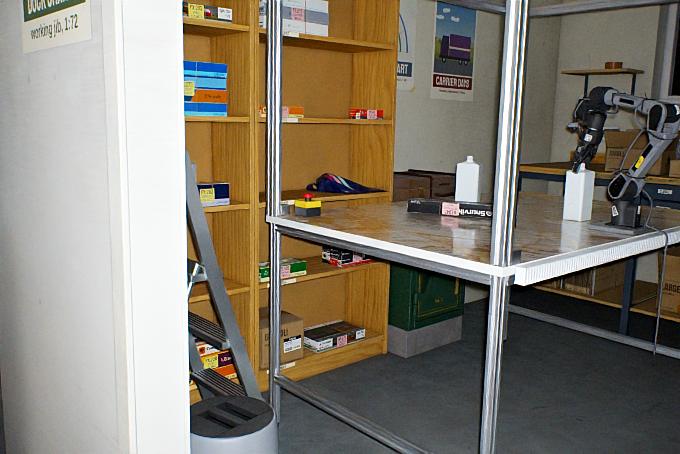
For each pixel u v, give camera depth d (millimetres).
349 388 2797
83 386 1426
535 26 4222
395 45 2960
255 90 2484
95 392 1373
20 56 1533
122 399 1228
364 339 3122
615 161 3580
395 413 2571
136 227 1168
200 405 1711
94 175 1261
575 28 4348
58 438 1600
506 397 2744
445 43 3643
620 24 4122
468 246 1818
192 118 2325
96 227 1279
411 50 3465
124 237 1155
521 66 1504
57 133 1394
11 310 1811
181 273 1245
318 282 3241
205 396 2398
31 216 1589
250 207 2546
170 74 1170
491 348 1636
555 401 2717
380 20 3013
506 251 1567
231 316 1966
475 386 2850
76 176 1334
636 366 3130
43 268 1558
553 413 2604
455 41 3699
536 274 1618
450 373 2988
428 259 1744
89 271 1331
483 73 3920
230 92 2572
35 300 1632
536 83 4325
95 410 1384
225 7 2540
